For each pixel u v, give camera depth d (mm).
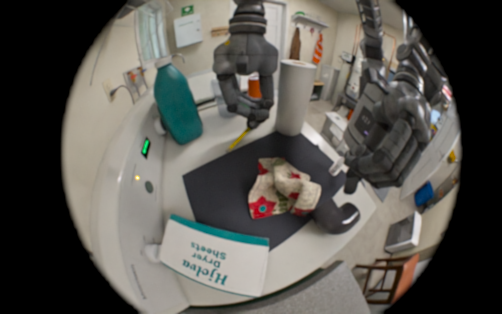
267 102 301
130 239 82
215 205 254
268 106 311
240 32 158
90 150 103
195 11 709
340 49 1775
